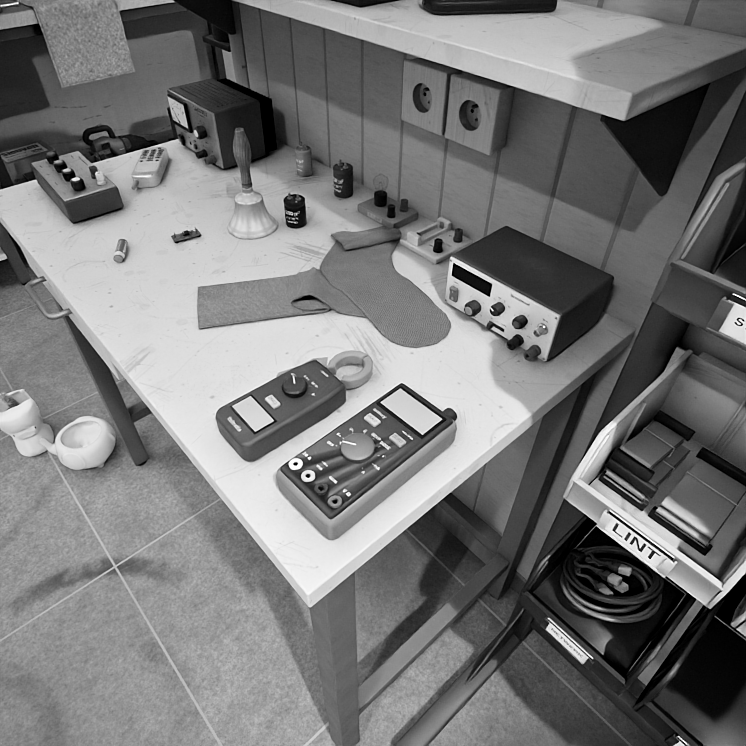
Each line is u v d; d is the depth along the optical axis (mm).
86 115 2609
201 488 1497
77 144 2650
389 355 696
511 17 552
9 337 1937
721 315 342
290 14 623
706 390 581
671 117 527
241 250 868
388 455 534
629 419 538
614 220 695
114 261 844
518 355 697
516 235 752
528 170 755
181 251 865
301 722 1103
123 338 716
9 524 1413
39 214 947
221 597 1283
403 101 819
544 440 891
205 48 2808
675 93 436
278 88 1100
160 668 1172
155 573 1323
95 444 1479
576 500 533
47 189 958
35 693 1135
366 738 1084
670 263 355
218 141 1025
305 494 506
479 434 605
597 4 594
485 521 1270
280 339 716
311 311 752
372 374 655
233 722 1102
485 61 466
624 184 663
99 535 1394
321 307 750
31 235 898
